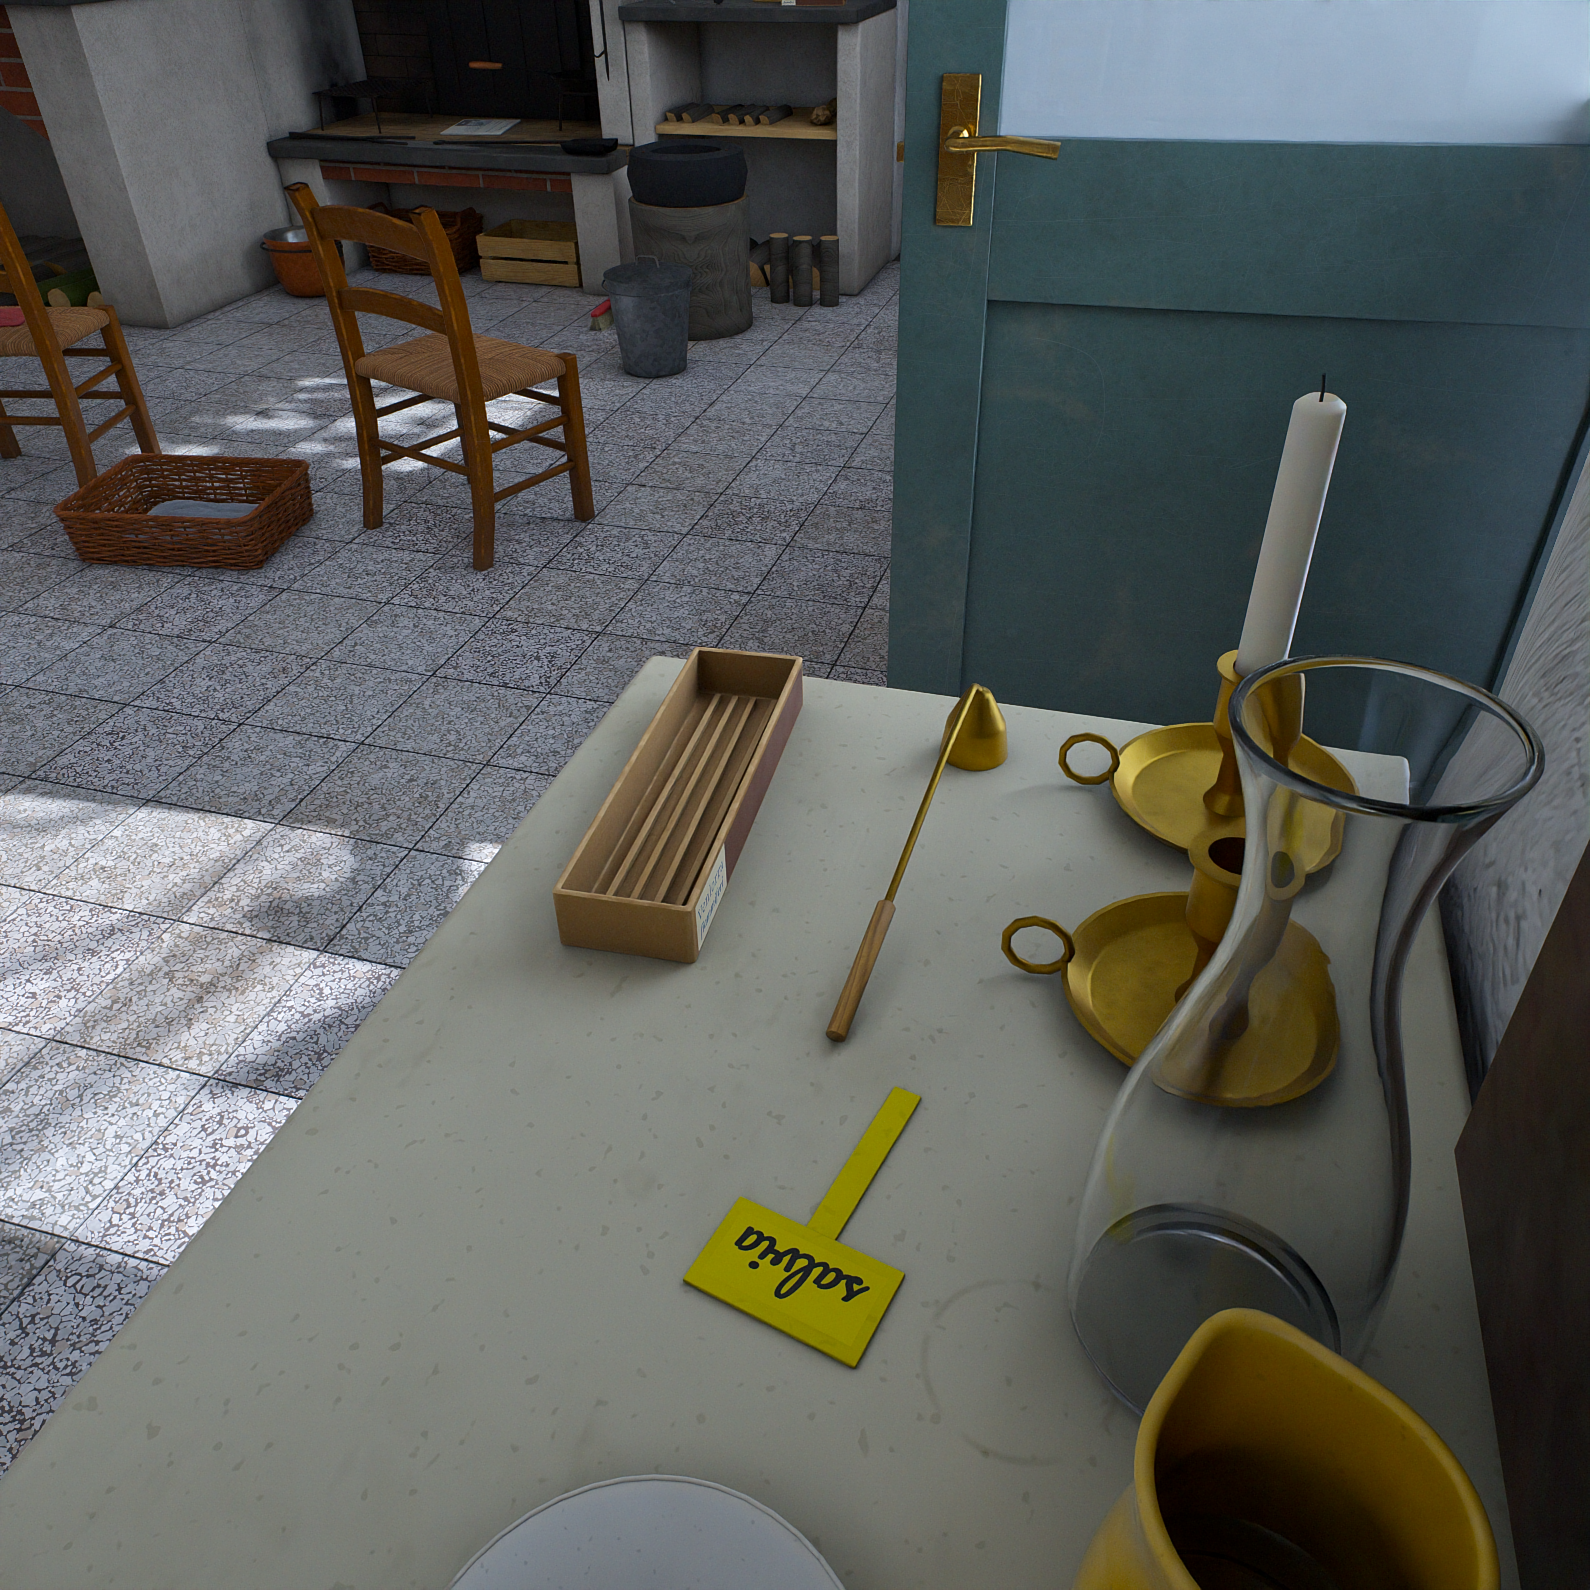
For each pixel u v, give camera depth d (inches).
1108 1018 19.67
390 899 77.46
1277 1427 11.05
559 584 111.47
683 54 185.25
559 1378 15.29
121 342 129.75
